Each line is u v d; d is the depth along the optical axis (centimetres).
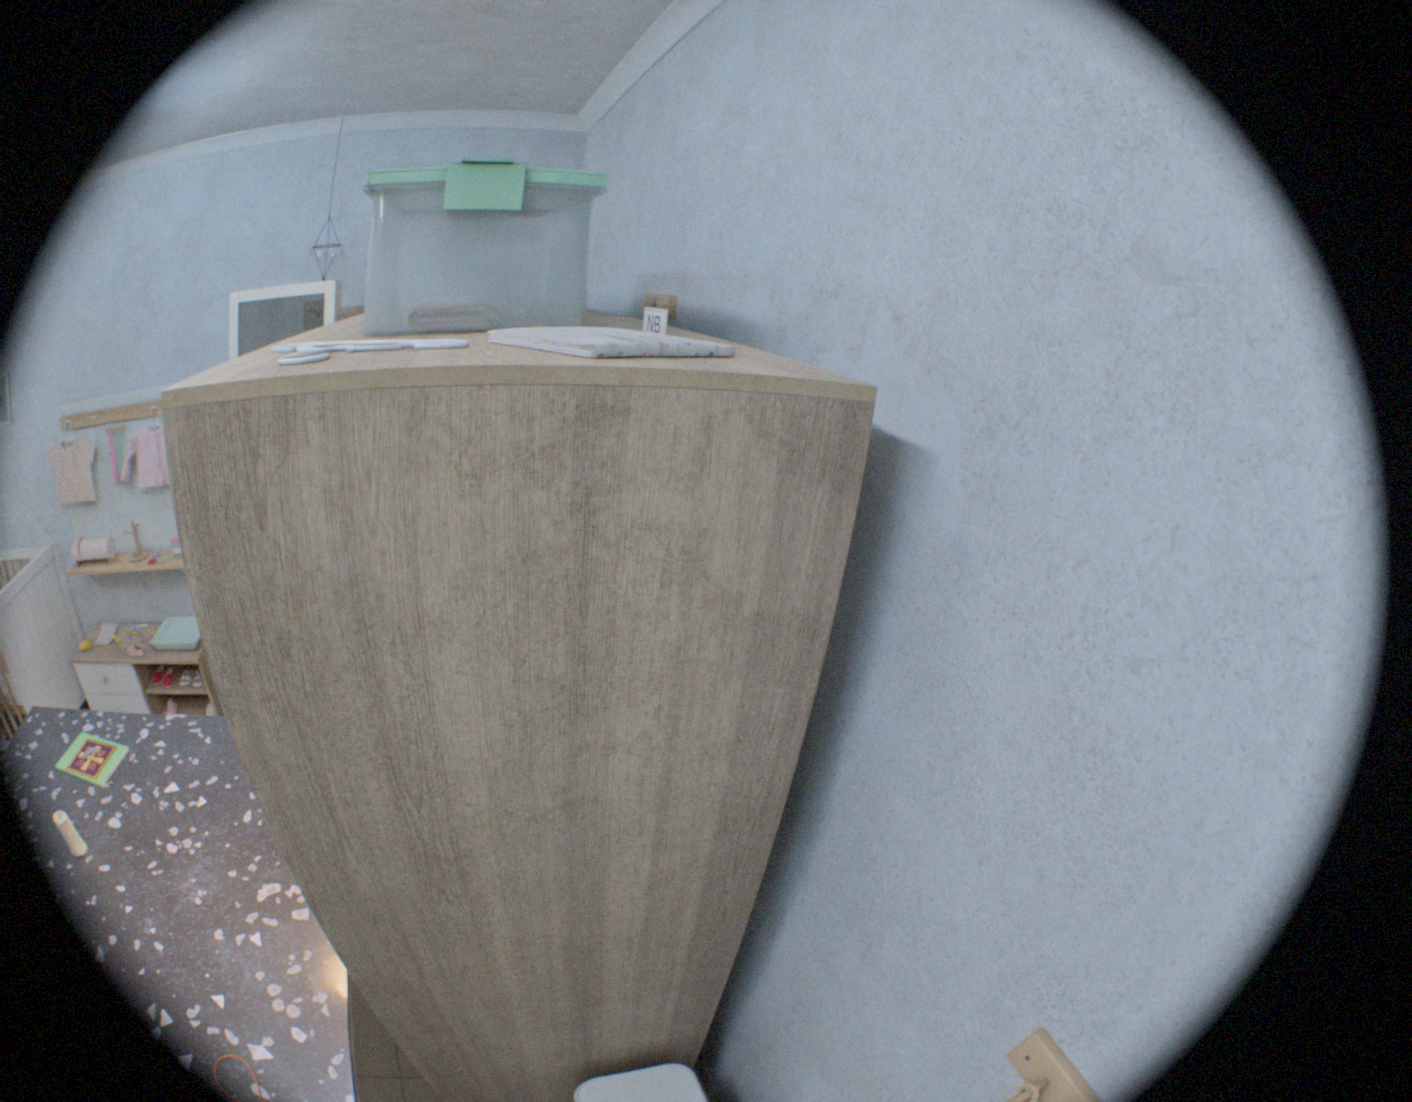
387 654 49.2
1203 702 31.2
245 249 183.5
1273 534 25.9
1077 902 39.7
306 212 187.2
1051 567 45.7
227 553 41.0
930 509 60.1
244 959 79.5
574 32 118.1
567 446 47.2
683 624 57.2
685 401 48.7
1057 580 45.1
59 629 183.5
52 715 115.4
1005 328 47.8
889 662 67.5
